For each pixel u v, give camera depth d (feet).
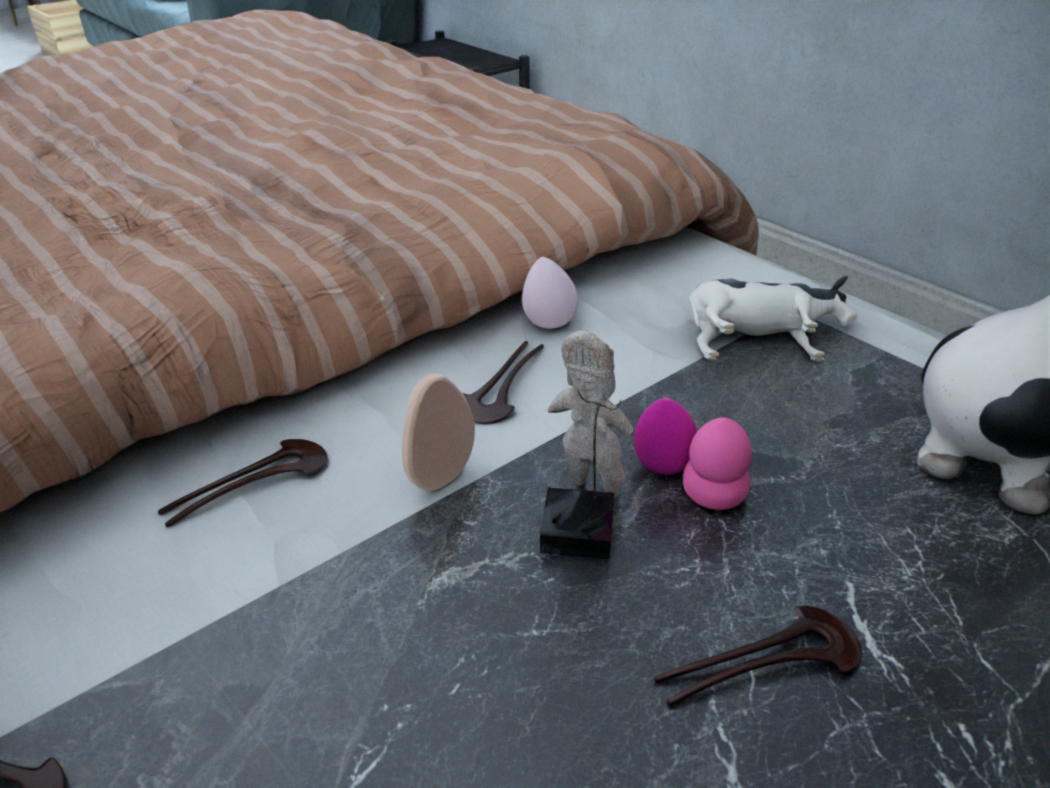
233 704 1.362
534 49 7.589
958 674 1.379
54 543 1.667
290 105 3.219
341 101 3.260
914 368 2.095
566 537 1.581
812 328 2.063
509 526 1.676
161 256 2.048
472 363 2.158
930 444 1.751
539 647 1.439
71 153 2.812
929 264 5.448
